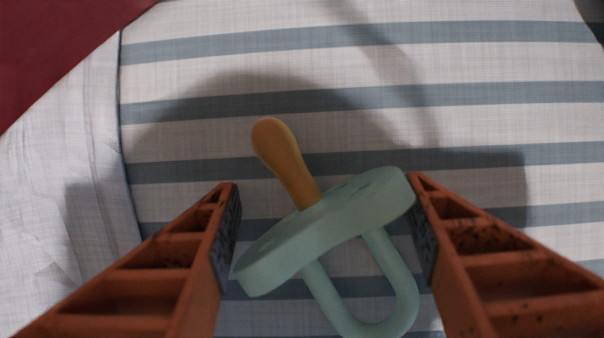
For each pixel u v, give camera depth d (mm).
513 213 121
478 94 119
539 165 119
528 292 72
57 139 125
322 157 124
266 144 96
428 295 124
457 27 119
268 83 123
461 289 62
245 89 124
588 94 117
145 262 81
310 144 124
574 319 58
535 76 118
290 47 122
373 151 122
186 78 125
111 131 123
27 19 122
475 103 120
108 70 122
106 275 72
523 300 58
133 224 123
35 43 122
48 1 121
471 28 118
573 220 119
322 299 101
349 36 121
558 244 120
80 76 123
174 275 71
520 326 58
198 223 95
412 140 122
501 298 73
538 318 57
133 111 127
